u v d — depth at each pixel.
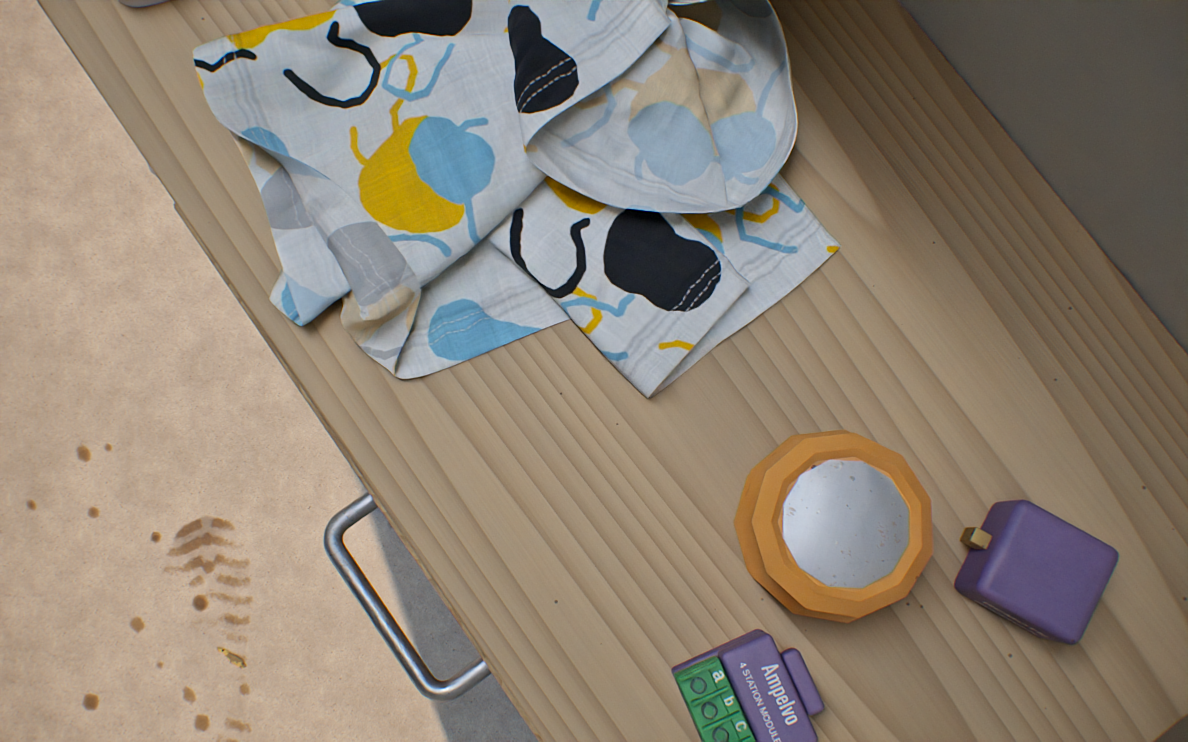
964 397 0.466
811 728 0.415
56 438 1.321
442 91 0.459
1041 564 0.424
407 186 0.465
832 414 0.465
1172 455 0.463
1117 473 0.461
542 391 0.466
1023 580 0.423
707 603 0.452
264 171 0.479
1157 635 0.451
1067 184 0.470
